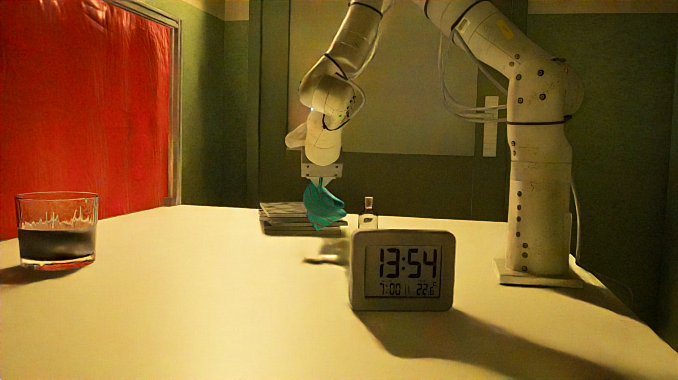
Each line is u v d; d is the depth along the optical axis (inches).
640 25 70.78
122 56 55.20
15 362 19.10
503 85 74.24
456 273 34.96
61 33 46.53
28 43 42.56
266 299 28.09
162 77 63.62
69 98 47.96
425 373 19.51
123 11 54.99
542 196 32.33
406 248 26.61
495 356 21.24
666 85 70.54
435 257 26.70
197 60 76.90
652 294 72.65
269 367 19.65
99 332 22.48
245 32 83.74
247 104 82.80
